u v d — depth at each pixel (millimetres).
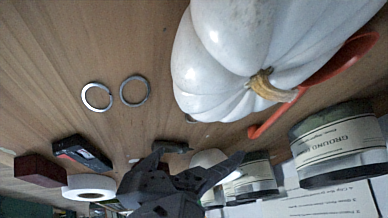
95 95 141
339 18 63
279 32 66
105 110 158
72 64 113
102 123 180
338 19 64
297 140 208
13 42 98
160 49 108
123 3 84
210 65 81
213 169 113
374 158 220
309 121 193
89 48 104
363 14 65
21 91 132
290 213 355
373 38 97
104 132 197
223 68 81
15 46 100
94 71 120
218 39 70
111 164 281
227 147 263
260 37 66
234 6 61
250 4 59
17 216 2962
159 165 299
